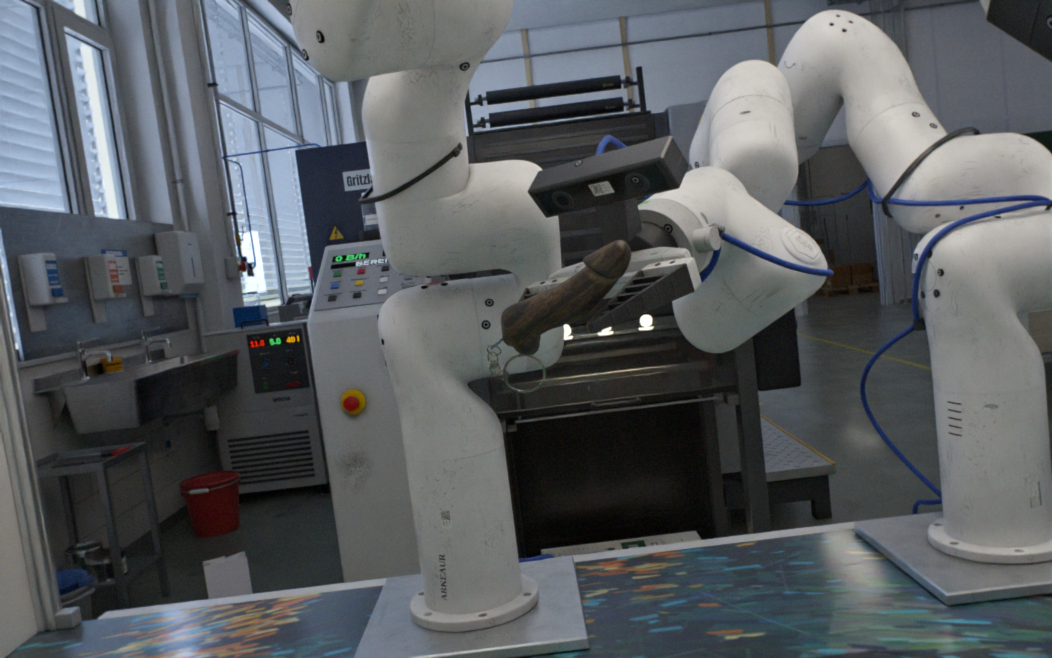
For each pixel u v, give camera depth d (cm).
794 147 83.5
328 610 90.2
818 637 71.2
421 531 80.5
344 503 236.6
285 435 464.9
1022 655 64.5
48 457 325.7
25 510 93.1
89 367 376.0
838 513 337.3
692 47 1094.9
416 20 59.7
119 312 411.8
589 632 77.4
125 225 428.8
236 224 528.5
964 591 73.9
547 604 81.8
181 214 493.4
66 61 419.6
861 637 70.3
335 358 232.9
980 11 1089.9
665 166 60.1
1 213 328.0
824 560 87.5
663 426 291.1
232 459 466.7
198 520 410.7
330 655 79.1
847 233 1646.3
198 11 523.4
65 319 363.7
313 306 237.6
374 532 237.3
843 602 77.2
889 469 388.2
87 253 388.5
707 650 71.3
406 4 59.0
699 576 87.2
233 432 465.3
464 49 64.2
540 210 73.6
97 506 370.0
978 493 80.1
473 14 62.3
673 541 269.9
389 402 234.0
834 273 1363.6
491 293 78.6
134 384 335.0
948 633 69.2
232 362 443.5
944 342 80.6
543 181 67.1
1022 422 78.1
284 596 96.8
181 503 453.0
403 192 71.4
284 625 87.6
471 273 319.0
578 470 292.6
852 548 89.8
